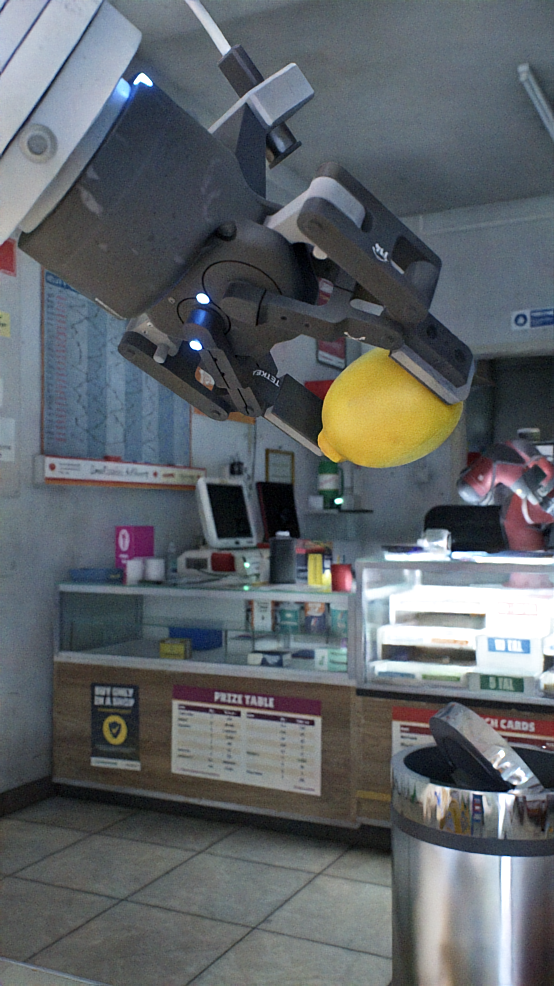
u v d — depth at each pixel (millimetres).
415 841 1326
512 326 5943
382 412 381
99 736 3416
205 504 3867
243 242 334
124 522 3958
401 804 1358
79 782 3451
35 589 3465
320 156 5225
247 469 4770
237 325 374
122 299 338
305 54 4086
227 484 4058
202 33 3912
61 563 3596
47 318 3529
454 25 3856
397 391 378
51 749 3537
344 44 4002
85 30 296
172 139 319
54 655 3518
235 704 3172
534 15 3787
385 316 350
